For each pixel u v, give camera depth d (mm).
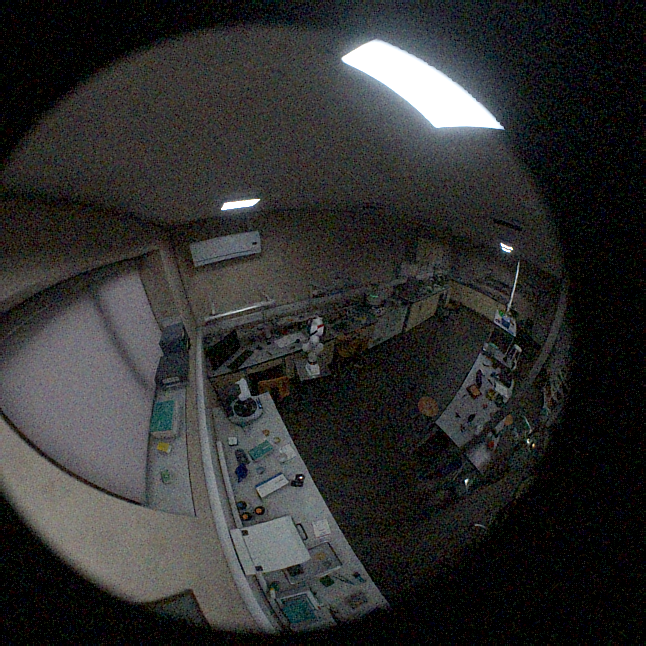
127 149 184
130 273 1115
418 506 741
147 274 1369
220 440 1408
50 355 304
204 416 1204
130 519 173
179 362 1232
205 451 947
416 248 2790
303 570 335
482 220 554
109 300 785
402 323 3315
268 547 381
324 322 2976
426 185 478
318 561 384
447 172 247
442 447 1213
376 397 2332
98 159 154
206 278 2228
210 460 889
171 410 872
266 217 2076
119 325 860
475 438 520
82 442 313
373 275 3090
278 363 2462
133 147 188
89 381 487
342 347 2777
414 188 595
